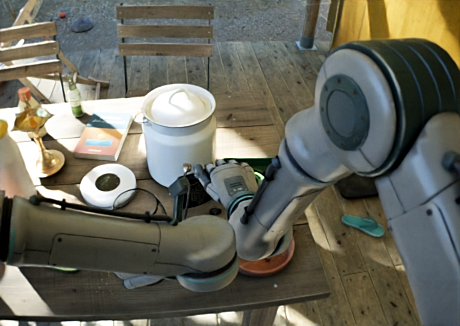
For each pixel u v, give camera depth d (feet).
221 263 1.410
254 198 1.510
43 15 12.010
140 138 3.723
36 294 2.462
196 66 9.513
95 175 3.217
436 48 0.809
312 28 10.055
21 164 2.825
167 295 2.551
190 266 1.392
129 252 1.278
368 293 5.203
